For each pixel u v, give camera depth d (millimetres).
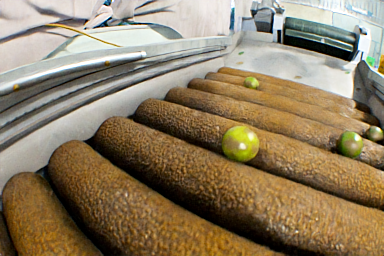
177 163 266
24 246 117
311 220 169
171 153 281
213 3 1770
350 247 133
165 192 269
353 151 255
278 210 191
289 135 370
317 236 158
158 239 159
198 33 1778
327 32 729
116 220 178
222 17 2045
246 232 204
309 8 5323
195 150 287
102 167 252
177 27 1427
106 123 362
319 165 255
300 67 761
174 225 175
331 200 184
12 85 174
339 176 232
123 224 174
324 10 4980
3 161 192
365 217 146
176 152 282
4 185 187
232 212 213
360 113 439
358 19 4202
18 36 495
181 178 253
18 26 458
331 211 169
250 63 844
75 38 808
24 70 199
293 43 962
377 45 4128
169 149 288
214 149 342
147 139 309
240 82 649
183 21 1487
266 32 986
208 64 736
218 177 238
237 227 210
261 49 930
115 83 396
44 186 228
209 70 747
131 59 376
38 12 514
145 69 465
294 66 773
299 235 168
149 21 1199
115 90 396
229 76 681
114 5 931
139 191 219
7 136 203
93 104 351
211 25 1921
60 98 278
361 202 202
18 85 183
